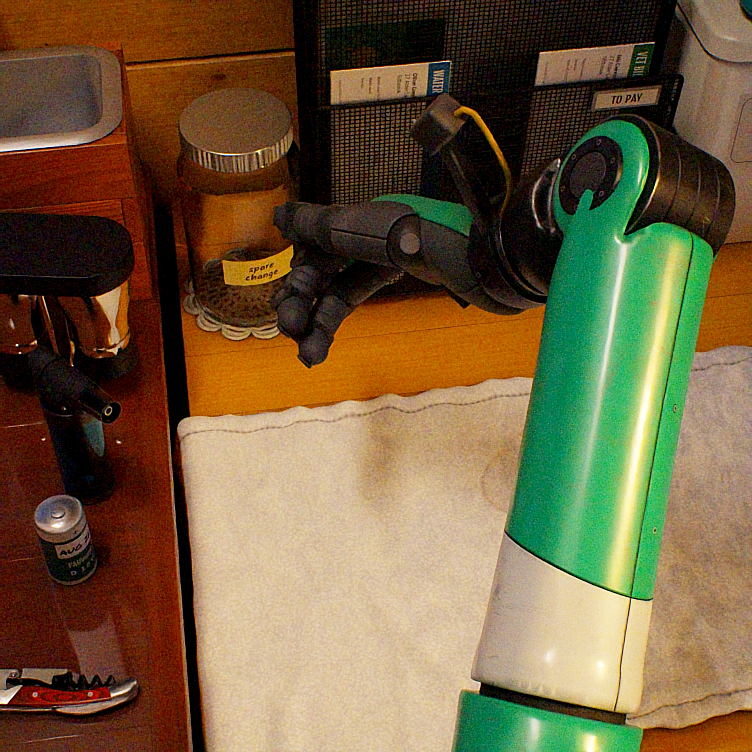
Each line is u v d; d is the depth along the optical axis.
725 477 1.032
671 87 1.178
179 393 1.474
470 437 1.059
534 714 0.591
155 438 1.012
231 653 0.924
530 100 1.073
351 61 1.074
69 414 0.897
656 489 0.626
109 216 1.045
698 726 0.896
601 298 0.633
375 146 1.091
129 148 1.020
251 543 0.989
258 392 1.098
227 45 1.168
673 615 0.947
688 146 0.660
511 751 0.587
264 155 1.023
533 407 0.648
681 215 0.645
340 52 1.064
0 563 0.934
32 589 0.920
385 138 1.085
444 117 0.652
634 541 0.617
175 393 1.473
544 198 0.690
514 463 1.042
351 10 1.032
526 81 1.121
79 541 0.894
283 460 1.041
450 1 1.041
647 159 0.636
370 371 1.115
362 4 1.030
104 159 1.005
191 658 1.201
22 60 1.067
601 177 0.646
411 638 0.930
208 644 0.929
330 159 1.089
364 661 0.922
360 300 0.876
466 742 0.604
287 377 1.110
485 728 0.598
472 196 0.695
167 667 0.879
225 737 0.881
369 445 1.053
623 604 0.611
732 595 0.961
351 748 0.876
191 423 1.056
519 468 0.646
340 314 0.872
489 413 1.073
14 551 0.941
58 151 0.993
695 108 1.128
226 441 1.051
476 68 1.108
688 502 1.018
